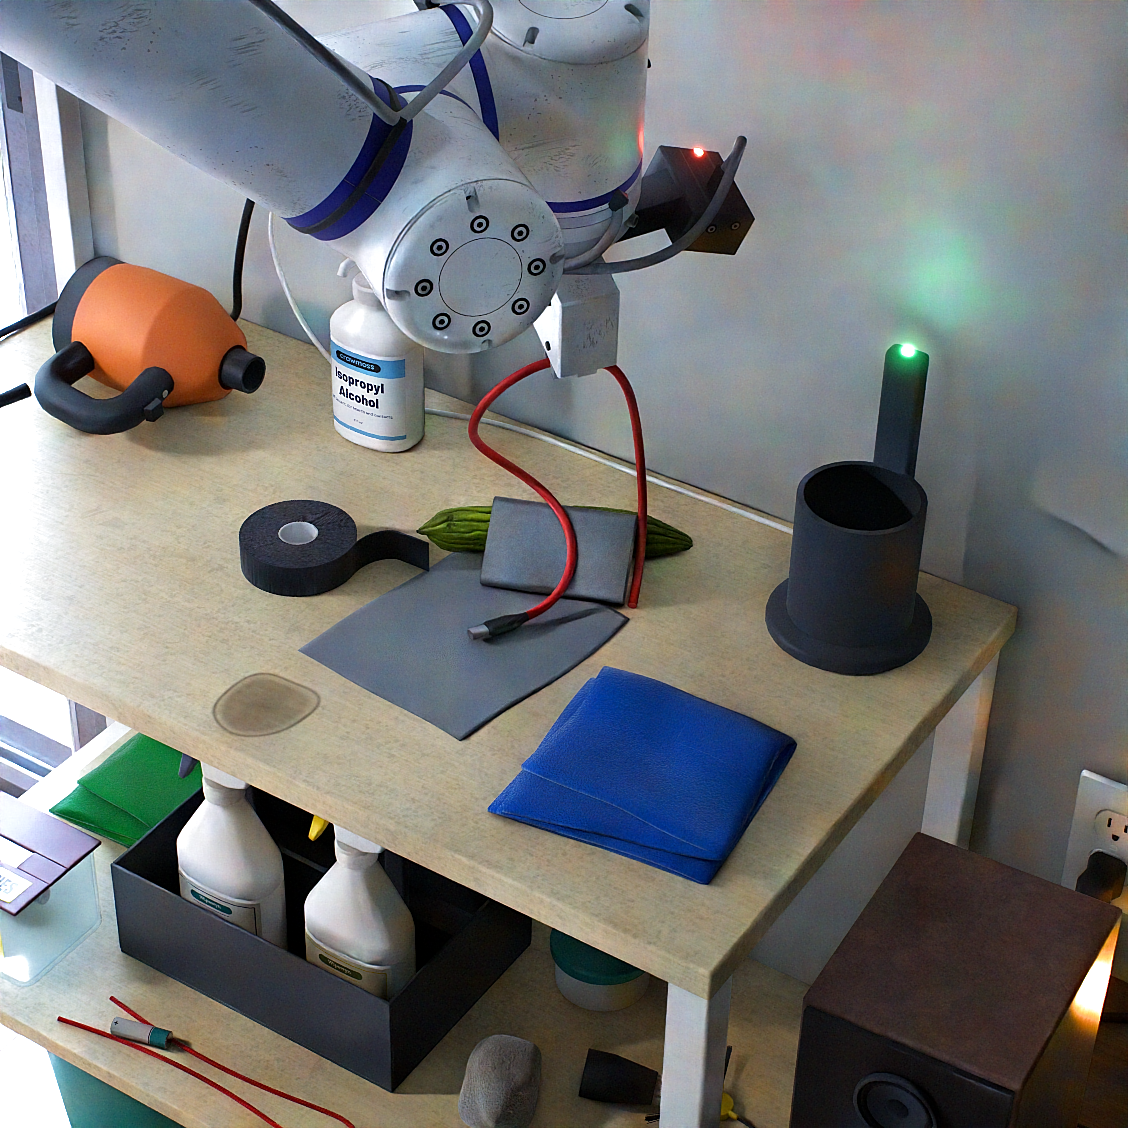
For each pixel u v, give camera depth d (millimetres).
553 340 1550
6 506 1825
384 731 1627
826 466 1694
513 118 1398
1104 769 1791
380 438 1884
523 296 1288
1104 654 1739
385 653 1693
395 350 1838
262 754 1605
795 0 1615
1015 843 1874
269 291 2026
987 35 1551
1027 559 1735
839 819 1568
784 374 1773
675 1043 1521
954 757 1803
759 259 1735
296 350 2012
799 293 1730
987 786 1861
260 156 1217
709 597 1753
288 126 1212
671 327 1810
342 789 1580
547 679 1673
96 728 2486
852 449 1773
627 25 1388
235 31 1187
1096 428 1650
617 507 1841
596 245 1492
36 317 2036
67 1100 2205
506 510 1753
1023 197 1594
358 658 1687
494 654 1695
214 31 1179
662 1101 1557
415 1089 1956
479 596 1748
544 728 1633
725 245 1562
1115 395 1629
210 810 1957
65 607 1728
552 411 1917
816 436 1785
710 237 1551
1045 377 1653
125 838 2170
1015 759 1833
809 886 2022
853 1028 1502
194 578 1758
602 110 1416
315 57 1197
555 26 1381
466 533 1770
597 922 1489
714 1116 1567
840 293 1711
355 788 1581
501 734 1627
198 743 1624
